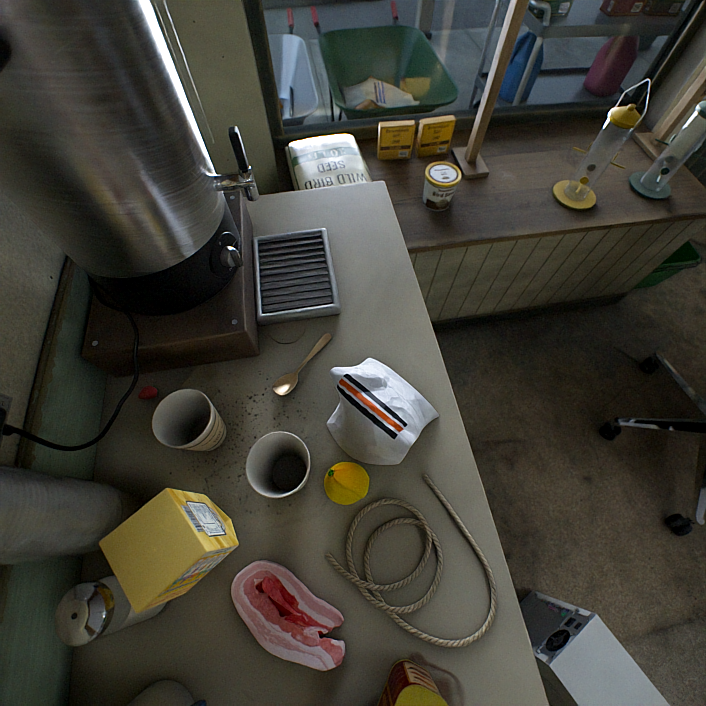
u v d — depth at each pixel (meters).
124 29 0.263
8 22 0.210
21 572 0.355
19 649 0.334
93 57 0.253
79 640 0.304
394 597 0.428
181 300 0.490
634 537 1.241
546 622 0.961
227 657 0.400
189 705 0.372
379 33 1.872
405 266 0.664
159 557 0.320
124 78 0.278
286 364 0.572
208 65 0.950
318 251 0.676
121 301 0.488
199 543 0.325
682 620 1.122
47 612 0.376
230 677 0.391
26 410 0.415
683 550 1.218
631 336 1.623
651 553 1.216
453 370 1.547
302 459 0.494
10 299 0.415
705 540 1.231
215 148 1.166
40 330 0.456
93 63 0.255
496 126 1.368
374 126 1.291
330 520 0.468
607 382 1.518
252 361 0.575
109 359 0.504
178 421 0.486
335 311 0.604
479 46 2.933
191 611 0.421
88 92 0.264
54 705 0.358
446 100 1.593
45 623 0.370
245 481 0.491
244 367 0.570
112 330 0.504
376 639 0.408
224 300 0.527
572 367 1.552
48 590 0.383
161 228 0.389
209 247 0.462
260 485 0.424
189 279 0.468
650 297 1.725
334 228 0.709
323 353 0.581
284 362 0.574
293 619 0.407
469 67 2.760
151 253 0.405
